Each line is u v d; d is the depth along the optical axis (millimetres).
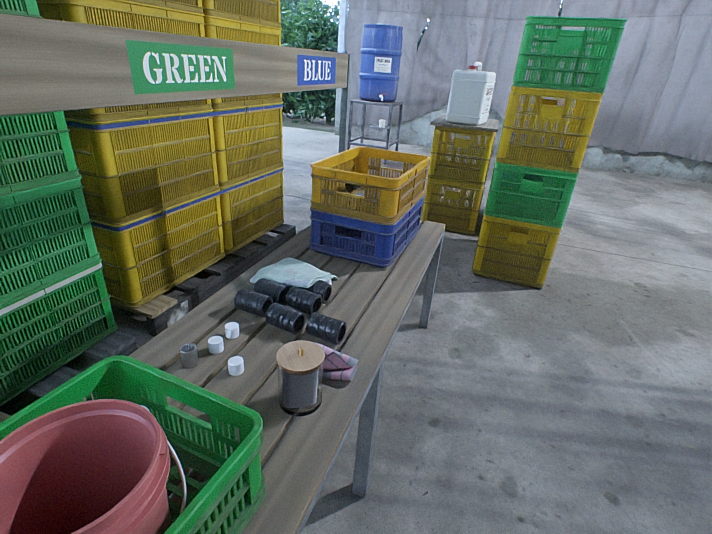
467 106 2702
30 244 1199
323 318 951
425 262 1383
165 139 1657
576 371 1728
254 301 1010
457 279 2412
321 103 7939
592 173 5357
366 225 1272
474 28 5393
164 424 664
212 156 1927
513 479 1249
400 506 1150
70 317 1377
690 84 4859
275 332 979
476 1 5272
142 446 499
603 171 5519
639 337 1988
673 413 1544
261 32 2054
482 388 1598
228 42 920
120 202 1529
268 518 585
